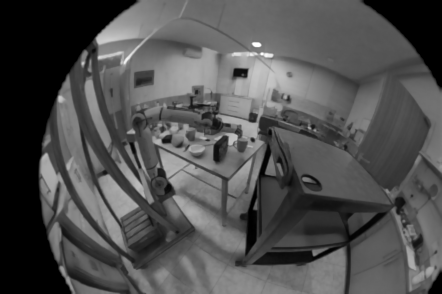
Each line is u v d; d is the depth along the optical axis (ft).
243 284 2.612
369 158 2.934
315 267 3.153
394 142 2.056
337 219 2.266
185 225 3.158
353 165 1.681
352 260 2.856
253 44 6.635
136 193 1.439
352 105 9.424
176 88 9.616
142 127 1.312
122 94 4.105
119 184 1.102
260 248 1.561
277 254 2.944
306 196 0.794
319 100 11.201
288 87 11.915
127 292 1.002
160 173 2.142
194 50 7.348
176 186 4.885
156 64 5.511
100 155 0.689
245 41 6.189
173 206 3.527
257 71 11.914
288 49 6.387
